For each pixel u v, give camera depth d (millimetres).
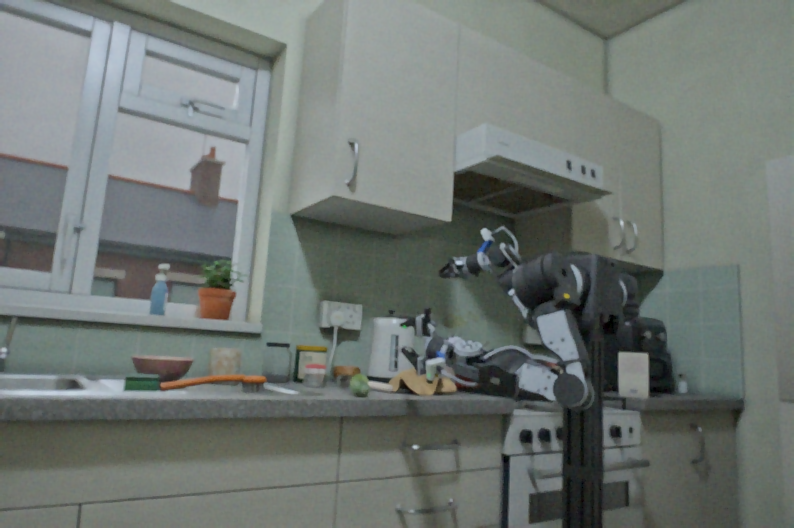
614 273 1189
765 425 2113
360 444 1265
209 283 1773
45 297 1563
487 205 2291
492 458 1479
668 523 1887
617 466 1626
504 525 1480
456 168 1852
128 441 1003
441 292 2173
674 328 2460
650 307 2570
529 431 1499
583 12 2777
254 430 1134
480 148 1763
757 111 2298
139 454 1011
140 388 1096
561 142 2192
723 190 2372
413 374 1492
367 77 1703
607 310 1153
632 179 2439
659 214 2530
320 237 1905
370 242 2015
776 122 2231
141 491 1006
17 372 1388
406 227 1944
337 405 1200
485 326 2282
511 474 1471
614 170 2371
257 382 1248
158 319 1567
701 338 2355
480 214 2334
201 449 1072
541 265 1069
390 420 1316
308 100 1849
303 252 1863
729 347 2255
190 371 1621
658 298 2543
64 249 1571
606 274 1163
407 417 1344
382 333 1710
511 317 2370
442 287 2178
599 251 2252
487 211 2344
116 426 995
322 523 1193
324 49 1796
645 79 2769
